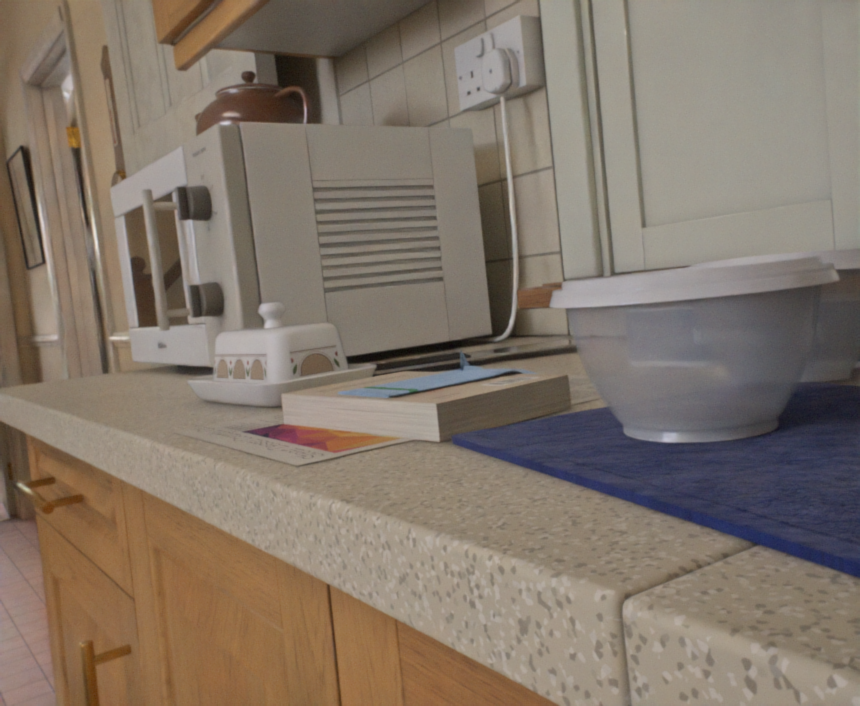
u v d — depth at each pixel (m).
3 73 4.269
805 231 0.847
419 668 0.391
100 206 3.105
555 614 0.244
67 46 3.099
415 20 1.334
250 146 0.950
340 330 1.010
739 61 0.895
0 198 4.505
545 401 0.514
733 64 0.901
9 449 4.574
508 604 0.263
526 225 1.173
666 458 0.355
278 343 0.704
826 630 0.194
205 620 0.664
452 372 0.585
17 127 4.173
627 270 1.044
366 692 0.439
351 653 0.448
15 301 4.536
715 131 0.928
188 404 0.785
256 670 0.577
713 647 0.199
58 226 3.878
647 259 1.016
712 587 0.224
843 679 0.174
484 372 0.559
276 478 0.416
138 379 1.157
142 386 1.037
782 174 0.869
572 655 0.240
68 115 4.187
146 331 1.248
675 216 0.985
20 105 4.041
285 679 0.548
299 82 1.703
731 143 0.913
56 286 3.876
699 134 0.945
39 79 3.757
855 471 0.308
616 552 0.258
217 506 0.482
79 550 1.044
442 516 0.316
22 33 3.782
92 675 0.844
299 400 0.570
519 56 1.097
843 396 0.459
